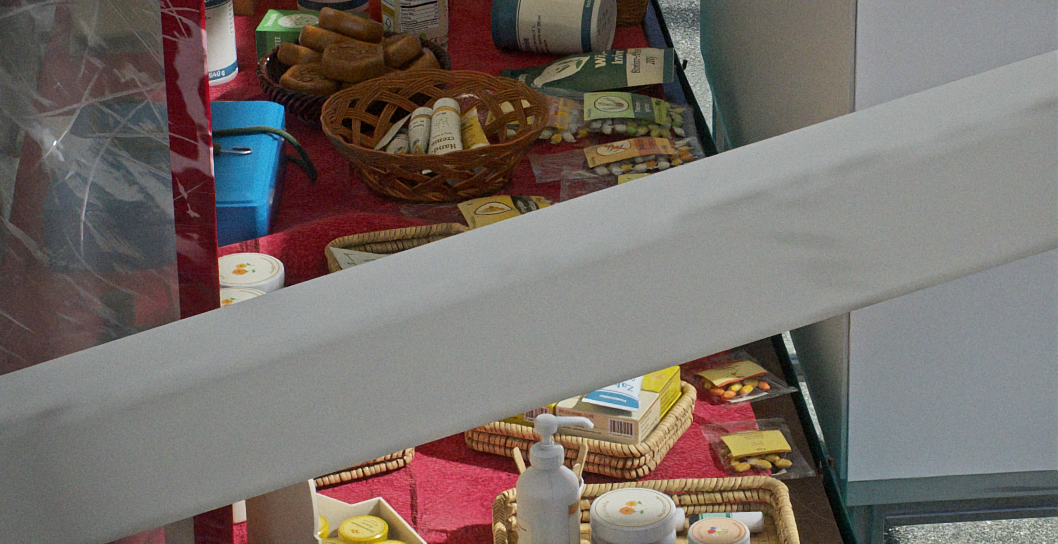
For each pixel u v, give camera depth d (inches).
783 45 130.63
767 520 109.10
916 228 9.50
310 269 126.08
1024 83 9.54
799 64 125.96
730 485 108.97
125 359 9.52
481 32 156.18
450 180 136.10
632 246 9.40
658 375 114.48
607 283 9.43
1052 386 119.40
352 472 111.81
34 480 9.44
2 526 9.49
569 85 146.25
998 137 9.41
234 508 108.93
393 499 111.01
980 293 117.25
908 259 9.54
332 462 9.56
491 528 109.04
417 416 9.53
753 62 141.37
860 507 121.42
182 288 91.49
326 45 144.50
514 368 9.51
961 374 118.68
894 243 9.51
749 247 9.45
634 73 146.29
